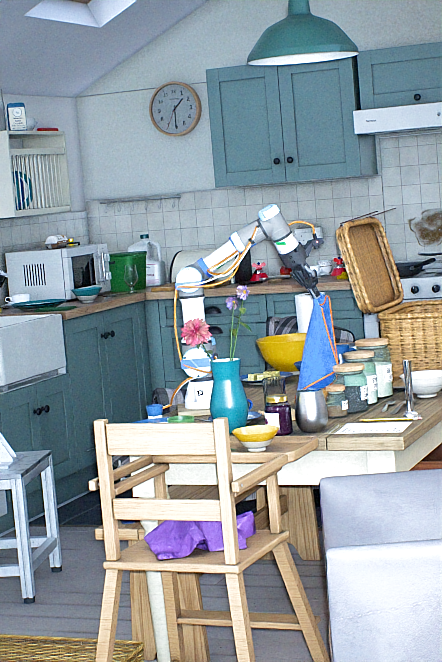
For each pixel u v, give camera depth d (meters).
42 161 7.293
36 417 6.412
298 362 4.829
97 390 6.987
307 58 4.746
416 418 3.895
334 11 7.538
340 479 3.363
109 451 3.387
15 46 6.876
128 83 8.031
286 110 7.367
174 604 3.752
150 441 3.340
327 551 2.724
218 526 3.470
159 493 3.662
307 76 7.311
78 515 6.496
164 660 4.094
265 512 5.176
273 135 7.410
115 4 7.219
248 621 3.295
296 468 3.881
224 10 7.766
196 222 7.971
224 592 5.067
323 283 7.091
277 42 4.439
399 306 4.883
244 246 4.152
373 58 7.163
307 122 7.341
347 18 7.516
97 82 8.102
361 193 7.595
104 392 7.037
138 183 8.084
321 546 5.588
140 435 3.349
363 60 7.183
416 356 4.589
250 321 7.286
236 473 3.949
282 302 7.216
